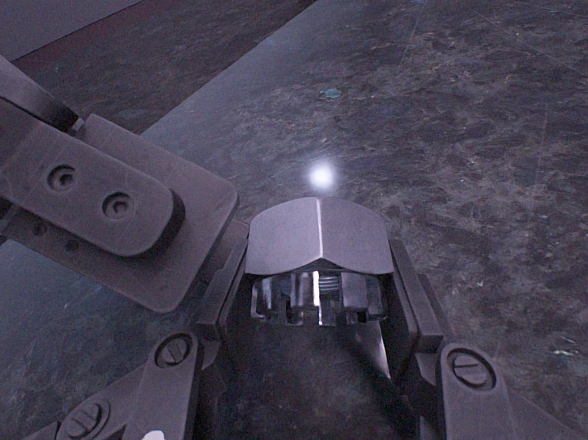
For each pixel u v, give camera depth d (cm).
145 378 5.6
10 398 14.6
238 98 27.0
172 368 5.7
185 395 5.2
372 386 12.0
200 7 44.9
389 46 27.3
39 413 13.9
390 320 7.8
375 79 24.6
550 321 12.1
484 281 13.6
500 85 21.2
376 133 20.8
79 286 18.0
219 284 7.6
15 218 5.1
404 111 21.5
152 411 5.0
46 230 5.1
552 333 11.8
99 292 17.4
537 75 21.1
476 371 5.4
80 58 42.3
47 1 46.9
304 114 23.7
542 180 16.0
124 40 42.9
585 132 17.3
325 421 11.7
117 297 17.0
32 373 15.2
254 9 39.7
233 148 22.9
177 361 6.0
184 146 24.3
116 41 43.4
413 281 7.1
